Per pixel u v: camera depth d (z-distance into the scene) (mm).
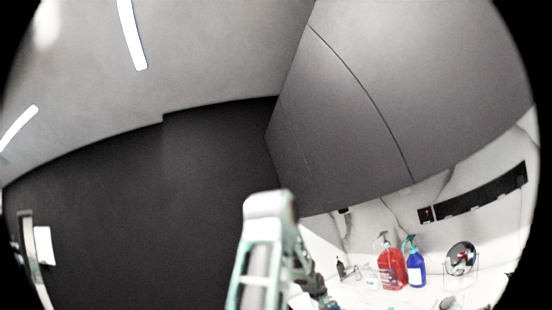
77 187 976
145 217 1116
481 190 258
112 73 781
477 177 285
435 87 239
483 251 182
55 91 497
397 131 381
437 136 265
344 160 626
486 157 240
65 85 547
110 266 819
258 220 303
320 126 728
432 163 288
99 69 682
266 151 1464
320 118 715
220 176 1295
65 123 782
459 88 177
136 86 1001
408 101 325
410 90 309
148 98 1165
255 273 230
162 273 961
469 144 181
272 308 173
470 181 319
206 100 1486
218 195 1232
